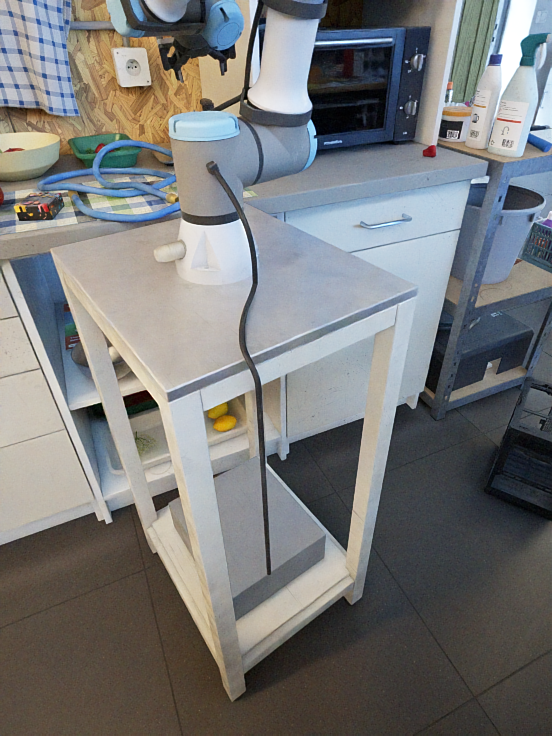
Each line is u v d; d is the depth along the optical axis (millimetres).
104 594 1227
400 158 1233
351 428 1697
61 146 1318
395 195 1176
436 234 1309
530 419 1719
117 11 598
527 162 1208
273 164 652
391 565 1276
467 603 1192
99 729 998
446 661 1088
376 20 1404
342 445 1631
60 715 1019
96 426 1560
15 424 1086
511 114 1174
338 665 1084
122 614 1185
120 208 947
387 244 1260
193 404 510
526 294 1522
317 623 1159
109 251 769
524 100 1142
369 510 943
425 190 1206
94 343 874
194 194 611
